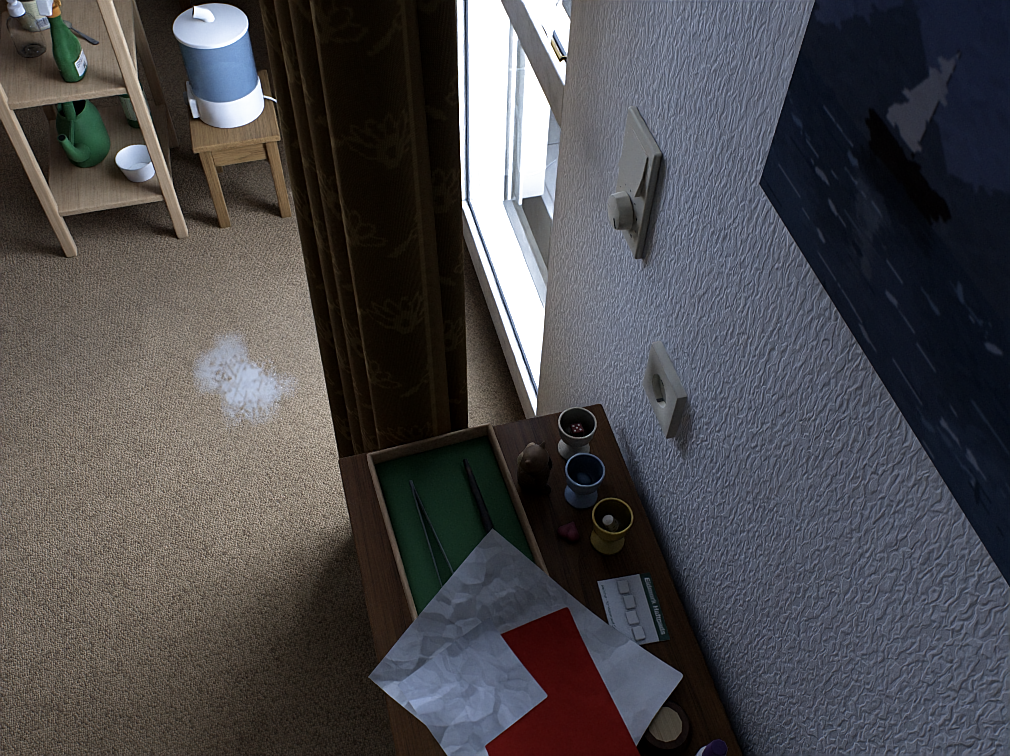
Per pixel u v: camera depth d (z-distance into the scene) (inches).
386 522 46.14
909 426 25.50
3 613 75.25
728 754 41.04
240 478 82.96
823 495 30.91
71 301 94.39
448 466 48.89
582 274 52.97
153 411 86.89
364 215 38.37
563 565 46.10
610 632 44.06
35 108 111.69
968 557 24.13
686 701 42.35
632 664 43.03
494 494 47.99
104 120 101.64
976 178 19.96
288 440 85.38
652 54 37.41
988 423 21.13
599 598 45.13
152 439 85.11
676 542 46.27
